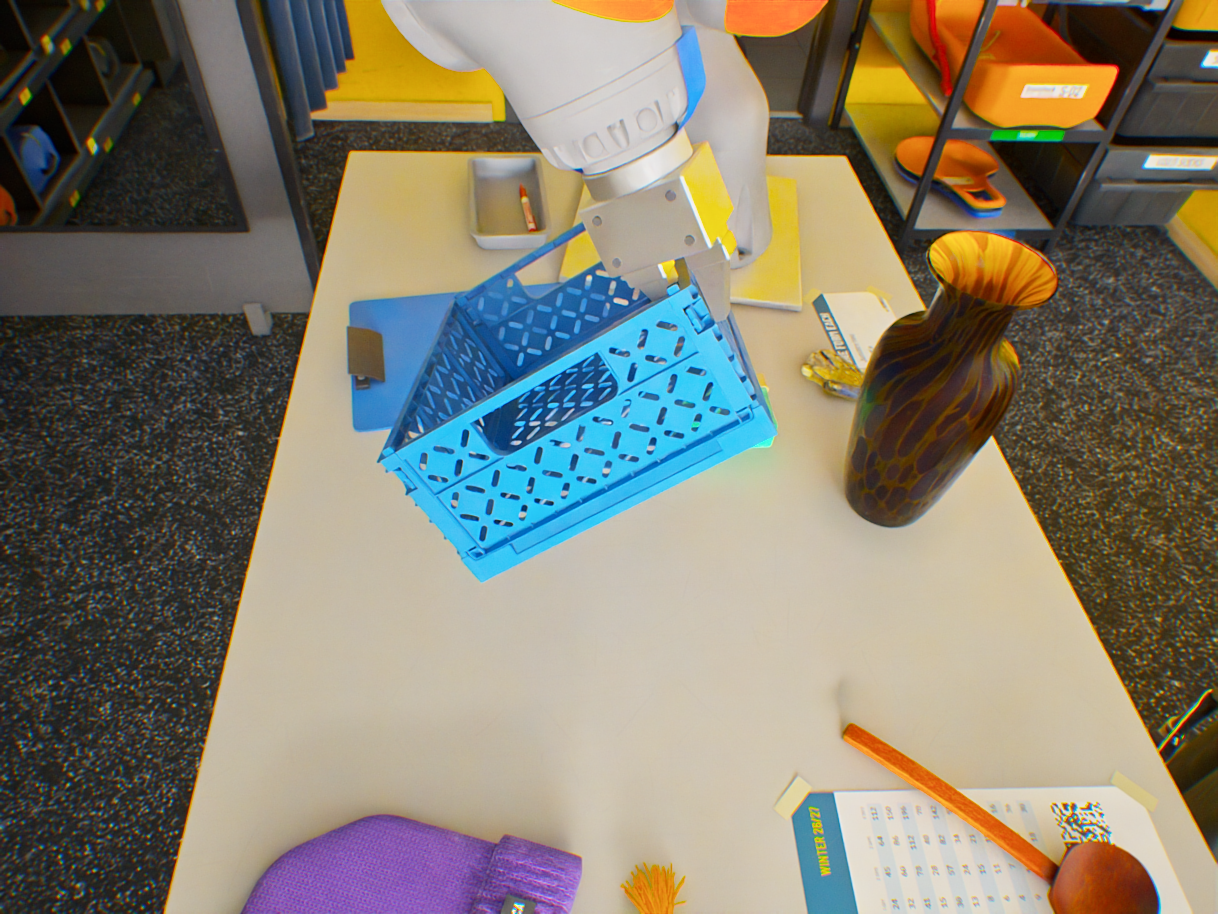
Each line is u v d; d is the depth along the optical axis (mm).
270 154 1753
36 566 1611
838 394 981
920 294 2374
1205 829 869
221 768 660
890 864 642
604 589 792
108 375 1964
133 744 1396
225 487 1766
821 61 2851
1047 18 2549
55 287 1947
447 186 1243
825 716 720
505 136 2829
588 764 680
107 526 1682
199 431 1866
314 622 750
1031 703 740
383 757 673
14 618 1536
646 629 766
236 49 1591
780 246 1168
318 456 879
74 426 1853
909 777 674
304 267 1968
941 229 2440
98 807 1327
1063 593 821
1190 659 1631
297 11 2161
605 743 692
